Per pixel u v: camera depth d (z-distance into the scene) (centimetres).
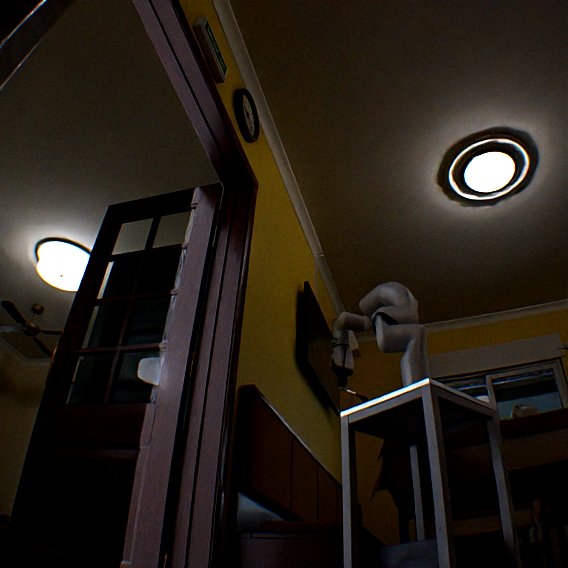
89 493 157.3
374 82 292.7
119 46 277.1
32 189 359.3
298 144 326.2
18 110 308.0
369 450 408.9
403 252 401.3
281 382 252.6
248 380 207.6
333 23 267.1
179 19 202.9
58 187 357.2
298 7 261.0
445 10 259.6
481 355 443.6
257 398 192.6
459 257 405.5
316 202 363.0
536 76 285.5
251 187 264.7
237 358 197.7
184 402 180.2
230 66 265.8
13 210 376.6
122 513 149.4
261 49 278.9
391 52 278.6
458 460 155.1
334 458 338.0
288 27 269.3
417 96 298.7
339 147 327.3
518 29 264.9
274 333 257.5
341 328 220.2
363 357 477.5
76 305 229.2
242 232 241.4
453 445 159.3
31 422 506.8
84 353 208.1
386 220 375.2
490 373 432.6
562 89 290.9
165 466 159.7
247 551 146.7
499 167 324.5
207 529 144.1
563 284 434.5
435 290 438.5
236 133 252.6
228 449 169.9
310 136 321.5
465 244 393.9
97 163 340.1
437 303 453.3
